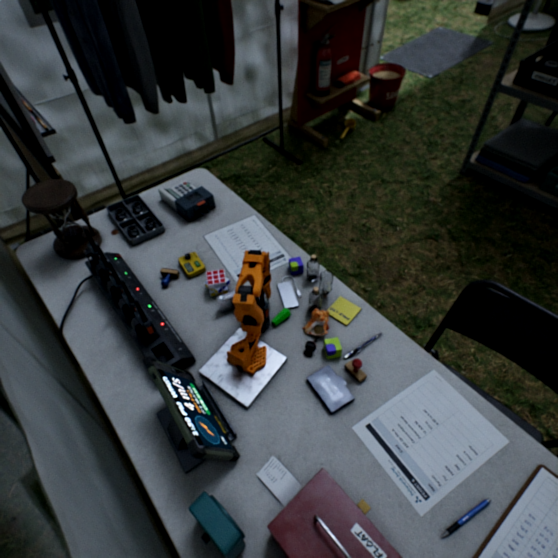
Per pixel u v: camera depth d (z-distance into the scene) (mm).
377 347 1161
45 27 2077
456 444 990
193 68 2165
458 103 3408
